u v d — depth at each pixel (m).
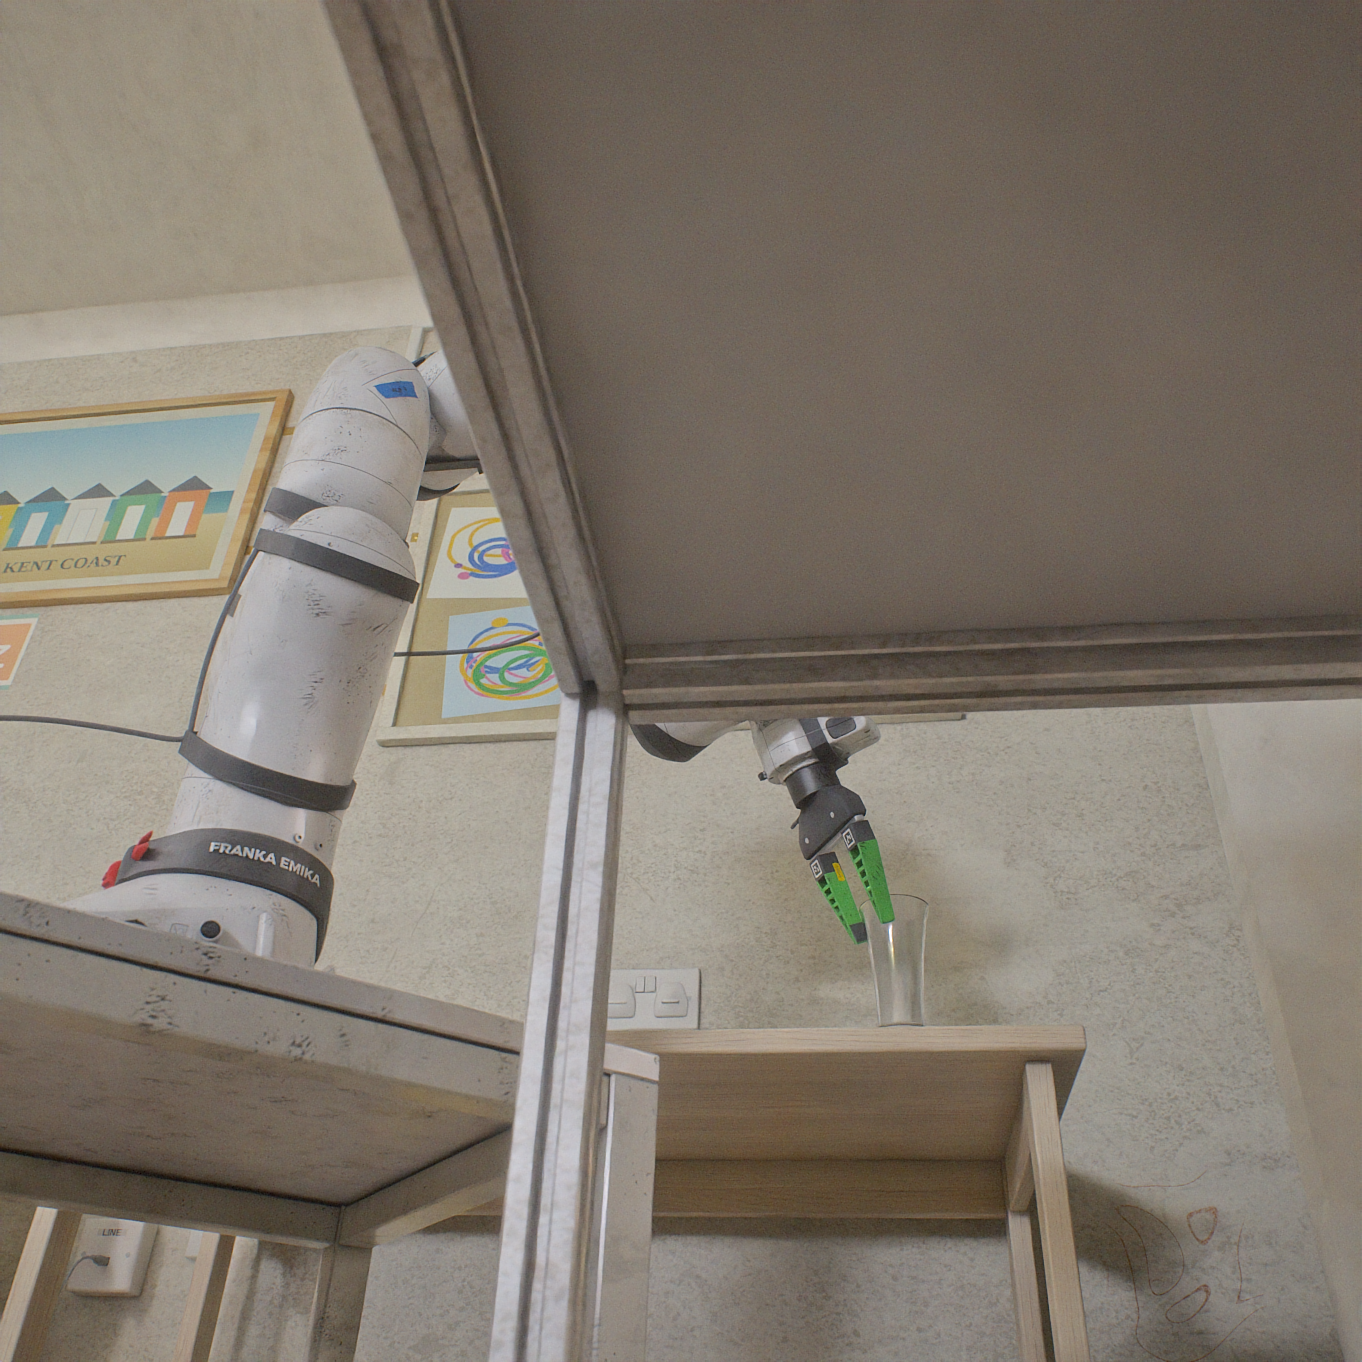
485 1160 0.771
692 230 0.458
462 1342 1.485
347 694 0.865
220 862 0.772
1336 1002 0.841
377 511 0.989
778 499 0.573
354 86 0.384
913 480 0.560
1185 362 0.500
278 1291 1.547
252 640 0.852
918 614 0.638
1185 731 1.817
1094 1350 1.389
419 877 1.856
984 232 0.455
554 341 0.503
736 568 0.614
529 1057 0.543
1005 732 1.858
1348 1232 0.762
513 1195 0.511
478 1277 1.524
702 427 0.538
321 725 0.851
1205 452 0.539
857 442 0.542
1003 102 0.414
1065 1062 1.171
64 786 2.047
